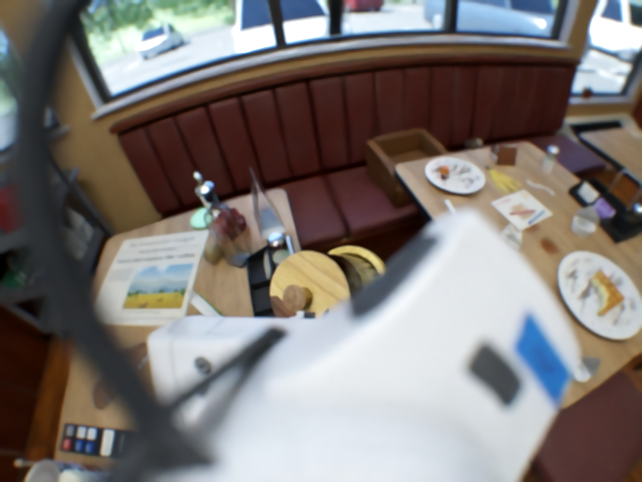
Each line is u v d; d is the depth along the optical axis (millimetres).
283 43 1012
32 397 1026
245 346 64
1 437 773
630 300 427
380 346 52
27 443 893
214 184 1240
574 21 1027
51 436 935
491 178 760
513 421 54
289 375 52
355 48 1039
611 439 438
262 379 55
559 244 570
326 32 73
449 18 1040
